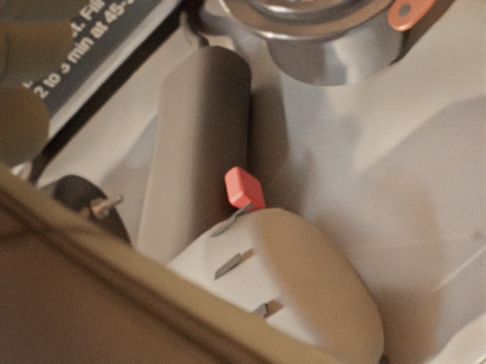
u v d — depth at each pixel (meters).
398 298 0.338
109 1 0.450
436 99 0.366
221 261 0.290
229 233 0.299
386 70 0.389
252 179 0.368
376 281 0.347
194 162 0.371
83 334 0.053
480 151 0.343
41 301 0.055
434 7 0.388
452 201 0.342
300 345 0.060
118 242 0.064
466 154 0.347
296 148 0.401
